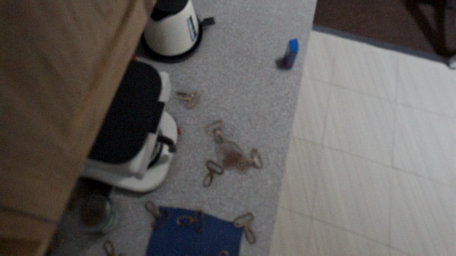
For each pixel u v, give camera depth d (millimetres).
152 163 977
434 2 2317
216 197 978
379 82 2074
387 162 1876
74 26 415
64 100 442
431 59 2134
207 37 1201
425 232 1739
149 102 757
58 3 374
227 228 944
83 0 420
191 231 942
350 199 1799
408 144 1917
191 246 927
